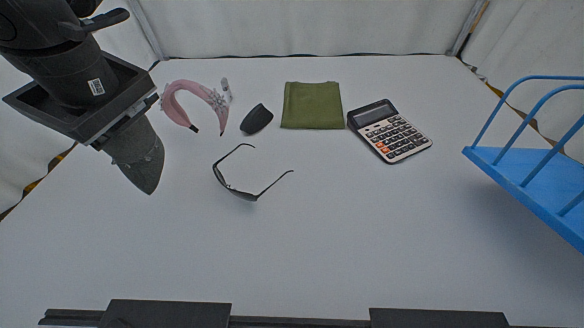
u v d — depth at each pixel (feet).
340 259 1.183
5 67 1.466
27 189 4.832
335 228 1.301
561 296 1.040
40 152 1.685
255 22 2.665
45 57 0.499
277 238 1.272
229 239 1.277
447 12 2.502
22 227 1.370
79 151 1.818
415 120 1.951
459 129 1.853
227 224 1.340
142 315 0.970
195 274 1.156
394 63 2.701
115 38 2.325
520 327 0.917
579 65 1.582
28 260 1.232
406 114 2.013
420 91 2.263
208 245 1.257
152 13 2.640
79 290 1.122
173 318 0.959
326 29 2.646
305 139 1.830
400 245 1.223
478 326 0.908
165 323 0.948
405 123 1.839
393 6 2.492
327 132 1.880
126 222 1.370
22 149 1.560
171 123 2.033
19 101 0.610
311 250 1.220
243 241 1.266
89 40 0.561
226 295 1.087
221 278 1.139
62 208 1.454
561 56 1.652
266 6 2.536
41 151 1.691
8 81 1.475
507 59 2.112
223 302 1.067
